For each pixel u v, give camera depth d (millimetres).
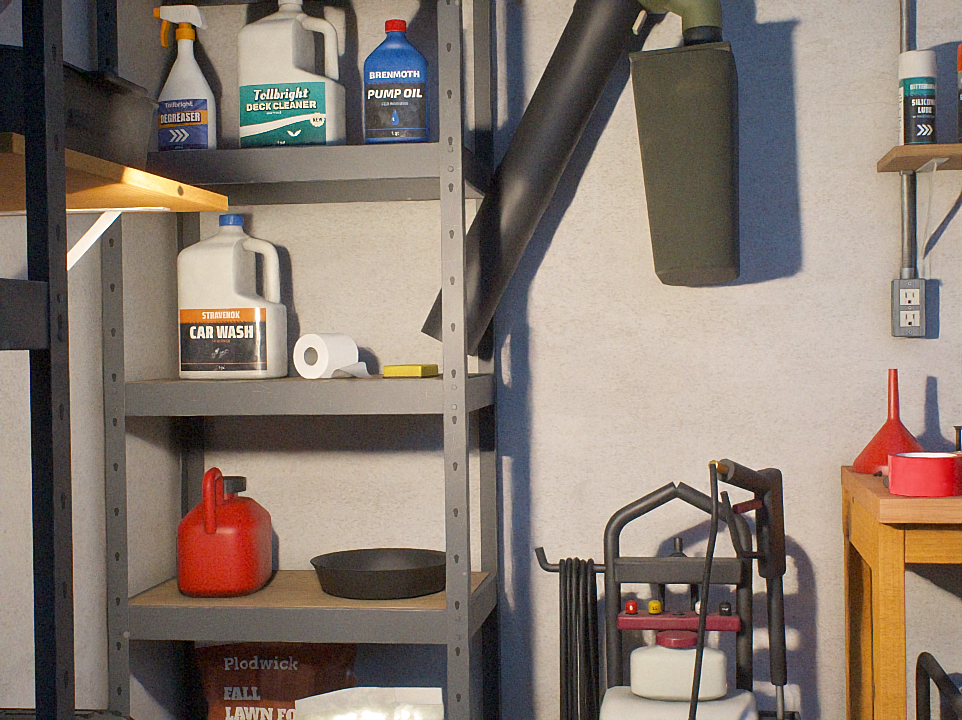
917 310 2659
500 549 2806
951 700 2263
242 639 2450
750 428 2733
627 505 2542
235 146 2868
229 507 2565
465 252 2410
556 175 2621
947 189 2674
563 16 2770
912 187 2683
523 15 2781
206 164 2444
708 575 2251
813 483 2718
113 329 2471
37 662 1268
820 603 2720
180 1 2826
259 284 2866
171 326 2855
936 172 2676
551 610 2794
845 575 2672
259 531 2581
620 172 2760
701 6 2571
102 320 2522
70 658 1256
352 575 2481
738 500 2739
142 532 2693
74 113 1559
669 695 2406
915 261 2682
